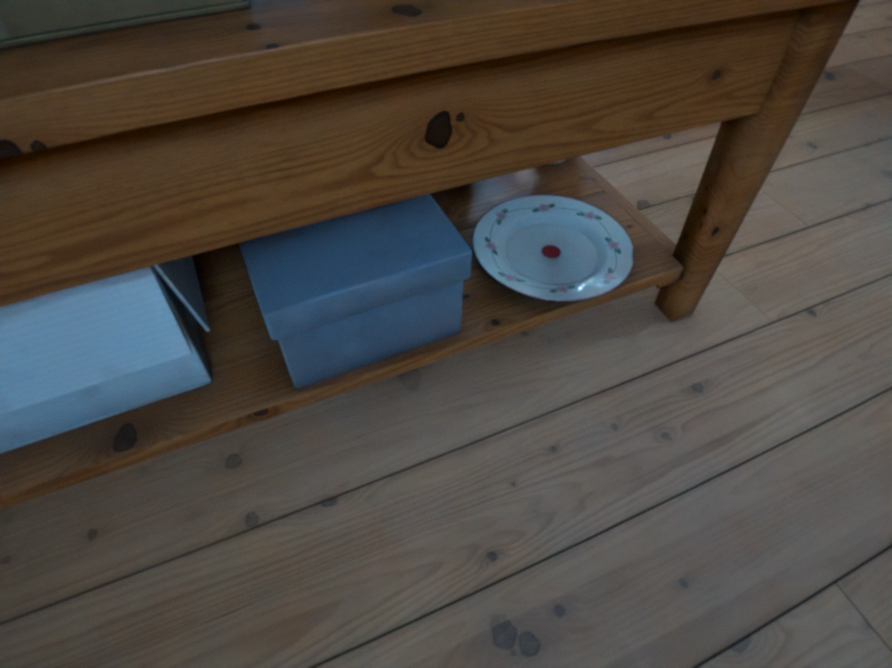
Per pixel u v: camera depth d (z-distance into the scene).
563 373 0.706
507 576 0.545
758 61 0.480
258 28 0.295
